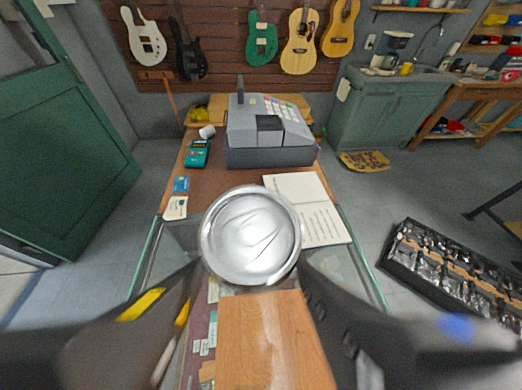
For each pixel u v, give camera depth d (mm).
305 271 101
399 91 1875
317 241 487
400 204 1835
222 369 324
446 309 1213
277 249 100
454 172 2202
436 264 1277
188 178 651
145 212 1682
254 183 644
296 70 1863
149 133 2429
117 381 52
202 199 588
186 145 790
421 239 1413
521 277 1230
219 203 107
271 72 1991
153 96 2091
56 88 1178
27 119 1053
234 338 354
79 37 1634
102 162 1555
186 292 90
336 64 1993
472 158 2409
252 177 665
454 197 1922
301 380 318
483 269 1272
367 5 1684
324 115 2477
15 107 991
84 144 1393
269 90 2130
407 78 1747
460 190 1995
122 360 53
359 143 2419
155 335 67
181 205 567
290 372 324
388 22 1792
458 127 2502
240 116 622
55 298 1201
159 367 71
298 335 360
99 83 1836
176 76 1932
